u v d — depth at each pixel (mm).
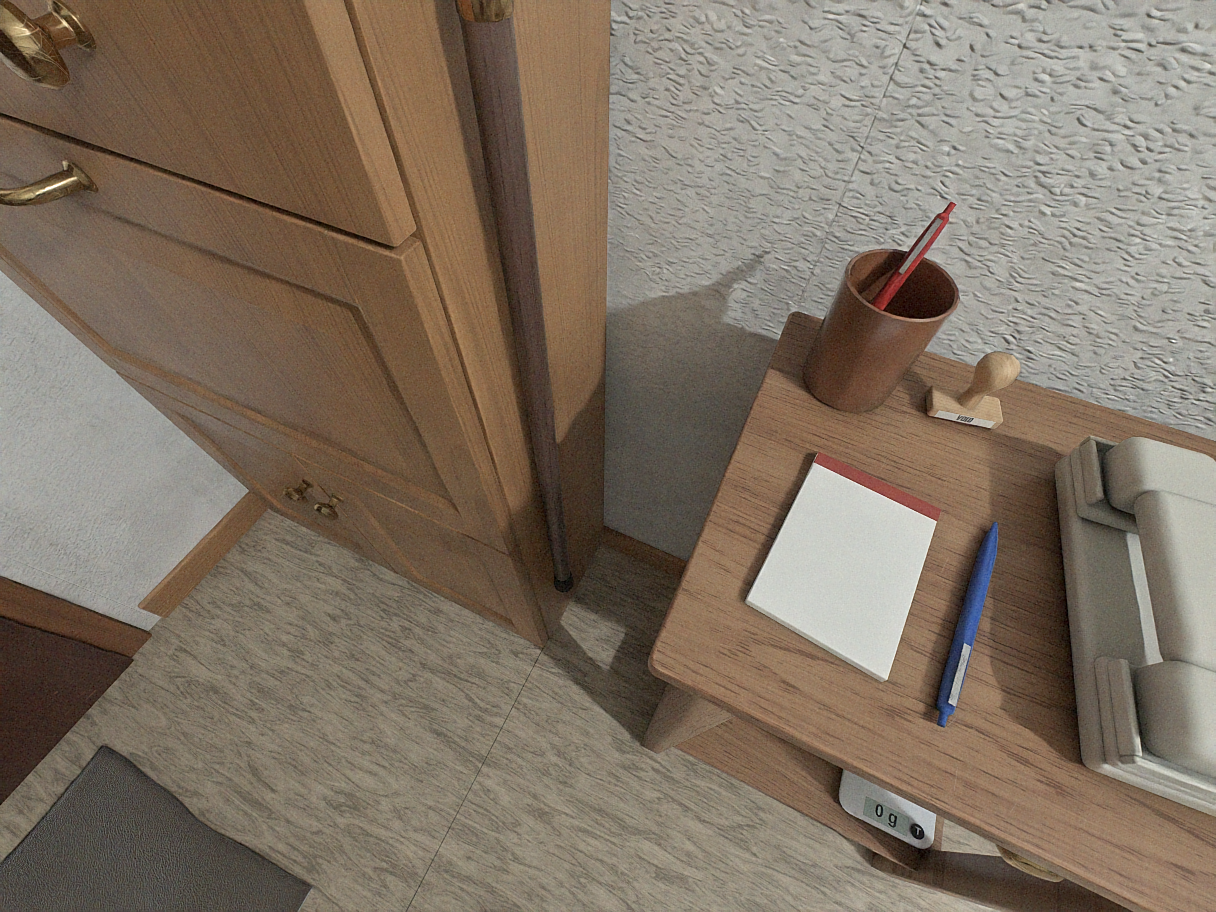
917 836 727
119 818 850
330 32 194
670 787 897
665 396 685
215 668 985
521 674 990
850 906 816
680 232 492
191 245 371
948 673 295
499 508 515
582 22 337
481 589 811
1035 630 316
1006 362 354
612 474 906
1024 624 318
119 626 945
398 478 577
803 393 414
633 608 1062
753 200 440
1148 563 287
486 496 480
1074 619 309
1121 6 278
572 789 892
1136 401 432
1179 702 244
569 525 789
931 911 815
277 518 1154
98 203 366
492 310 365
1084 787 273
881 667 296
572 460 678
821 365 389
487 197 313
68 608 855
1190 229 335
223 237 329
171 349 551
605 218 487
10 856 820
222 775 893
